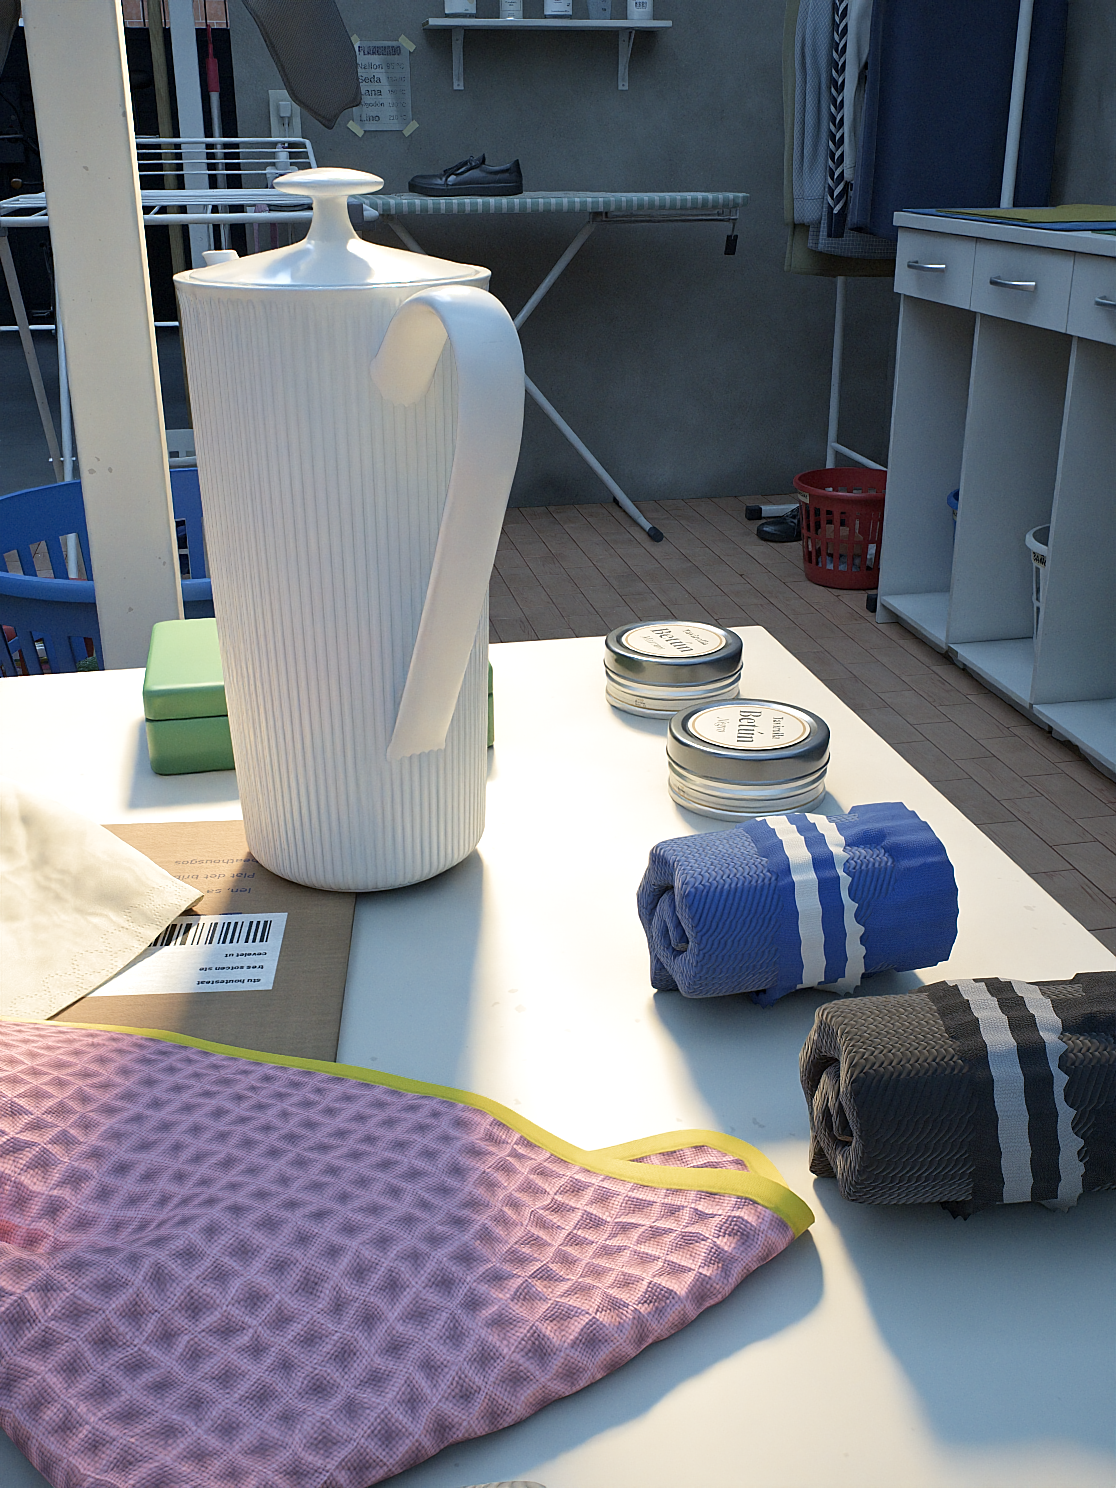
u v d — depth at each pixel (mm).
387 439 468
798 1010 471
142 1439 296
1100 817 2381
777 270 4244
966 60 3247
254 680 506
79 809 613
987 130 3300
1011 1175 353
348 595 484
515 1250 345
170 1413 303
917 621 3115
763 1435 318
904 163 3292
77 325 873
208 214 2041
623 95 3990
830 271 3769
